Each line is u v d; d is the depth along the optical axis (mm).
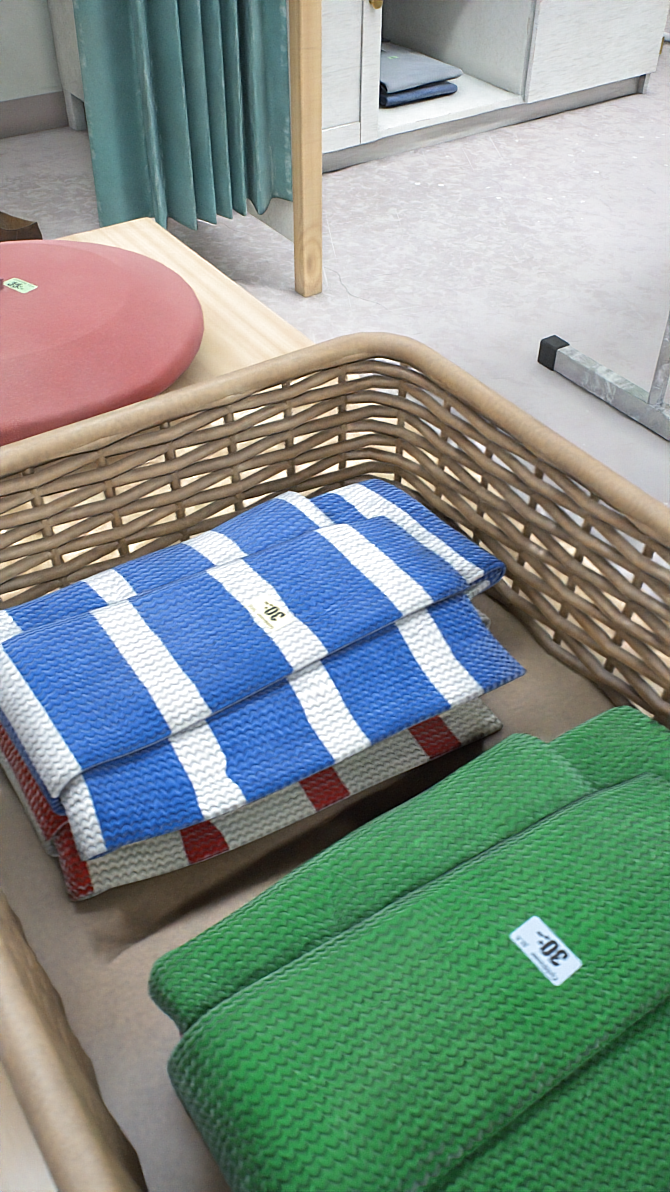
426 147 2823
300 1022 322
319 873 377
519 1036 330
